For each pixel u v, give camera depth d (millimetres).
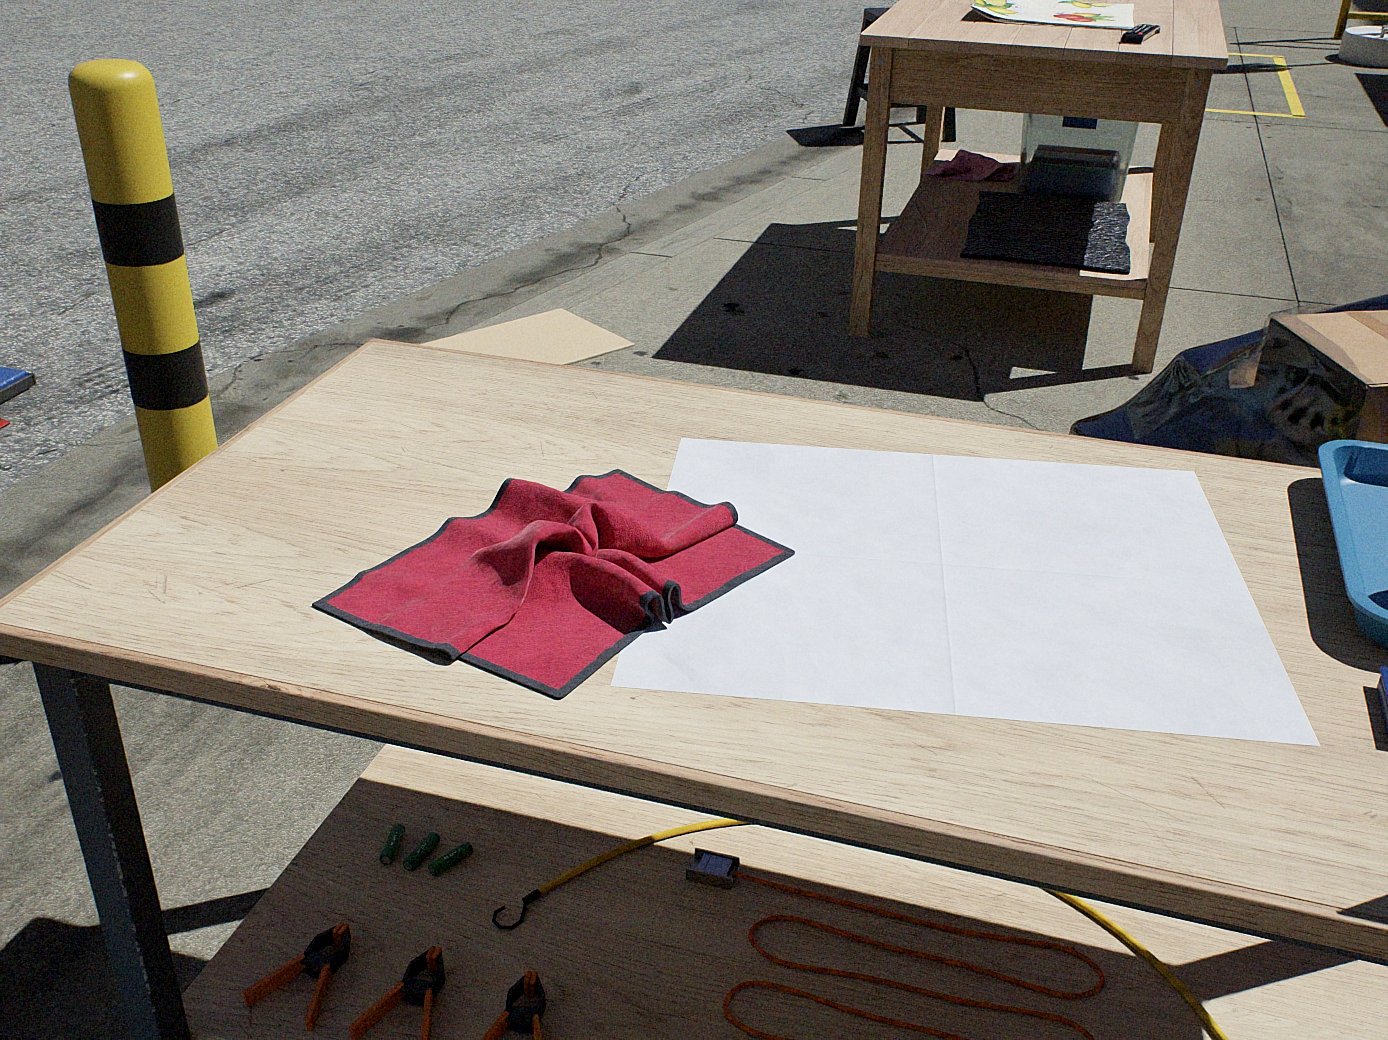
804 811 838
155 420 2072
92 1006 1587
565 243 4123
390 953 1337
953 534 1130
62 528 2556
